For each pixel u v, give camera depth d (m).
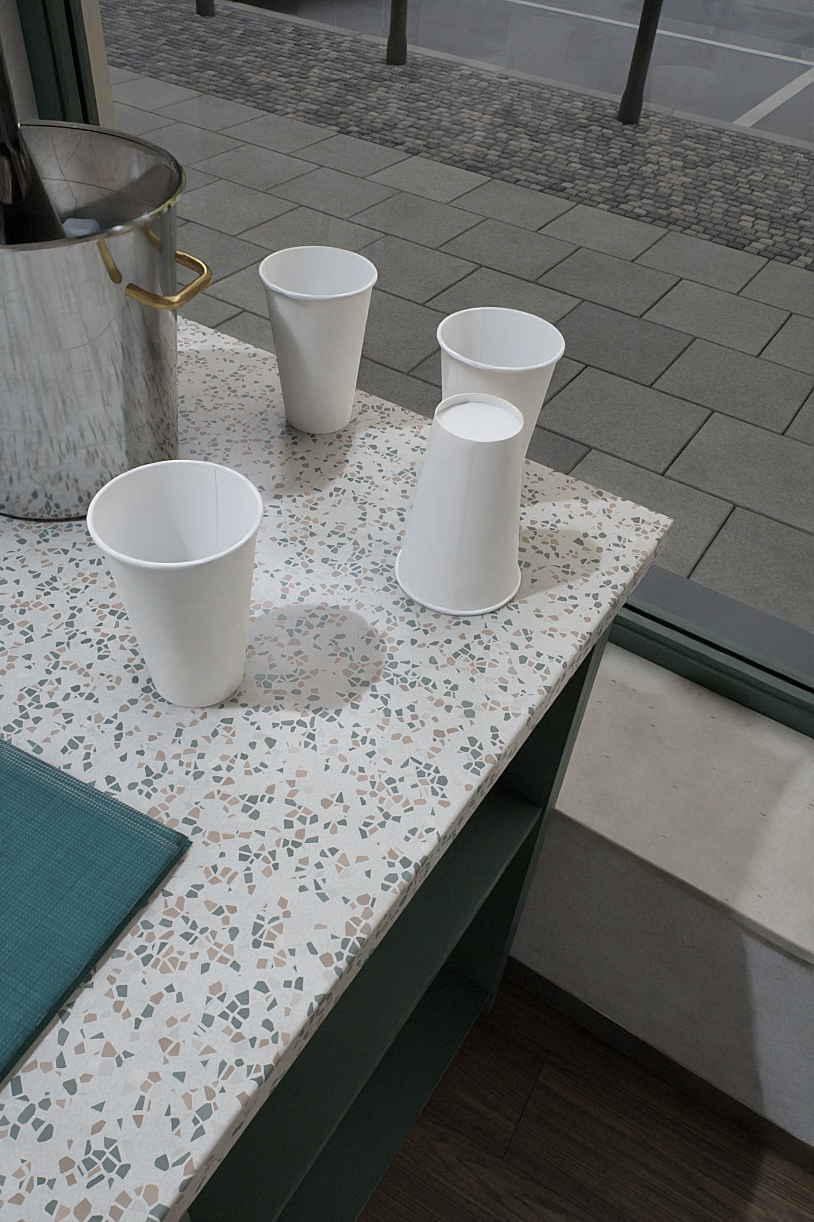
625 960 1.182
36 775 0.497
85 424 0.609
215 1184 0.684
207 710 0.549
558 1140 1.231
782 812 1.069
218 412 0.781
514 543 0.612
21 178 0.668
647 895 1.079
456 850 0.901
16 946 0.429
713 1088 1.234
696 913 1.047
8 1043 0.398
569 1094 1.273
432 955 0.822
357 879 0.475
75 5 1.205
